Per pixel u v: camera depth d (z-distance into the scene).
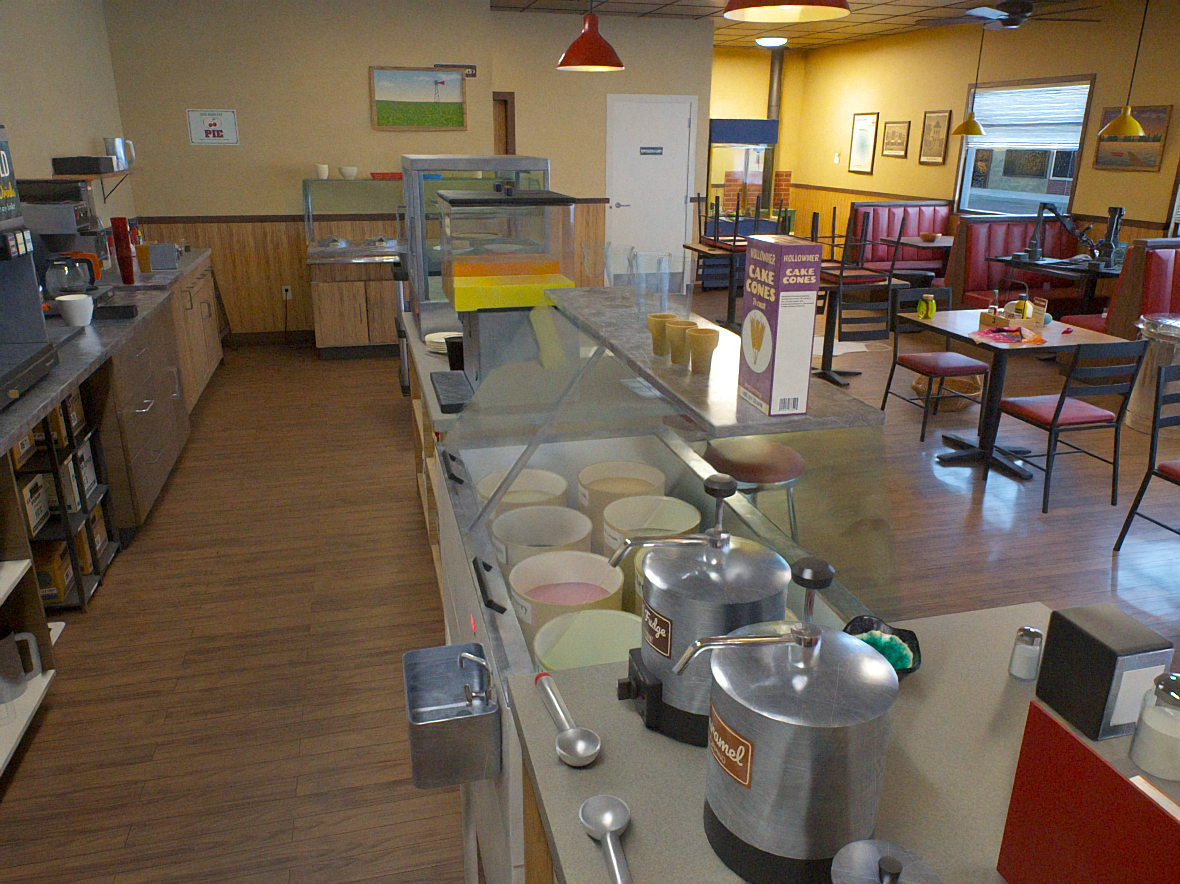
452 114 7.192
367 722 2.666
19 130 4.581
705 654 1.126
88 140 5.773
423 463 4.202
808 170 12.384
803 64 12.254
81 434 3.421
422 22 6.931
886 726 0.914
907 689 1.304
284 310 7.363
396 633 3.144
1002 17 6.054
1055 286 7.822
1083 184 7.734
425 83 7.066
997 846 1.015
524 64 8.764
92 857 2.161
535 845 1.419
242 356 7.048
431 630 3.164
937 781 1.117
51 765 2.475
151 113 6.664
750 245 1.369
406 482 4.513
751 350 1.392
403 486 4.461
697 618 1.112
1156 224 7.050
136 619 3.222
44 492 3.280
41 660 2.697
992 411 4.811
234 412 5.628
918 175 9.983
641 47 8.994
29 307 2.980
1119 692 1.161
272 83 6.804
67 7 5.547
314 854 2.175
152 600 3.354
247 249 7.139
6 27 4.512
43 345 2.966
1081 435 5.310
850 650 0.981
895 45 10.216
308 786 2.402
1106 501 4.341
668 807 1.071
